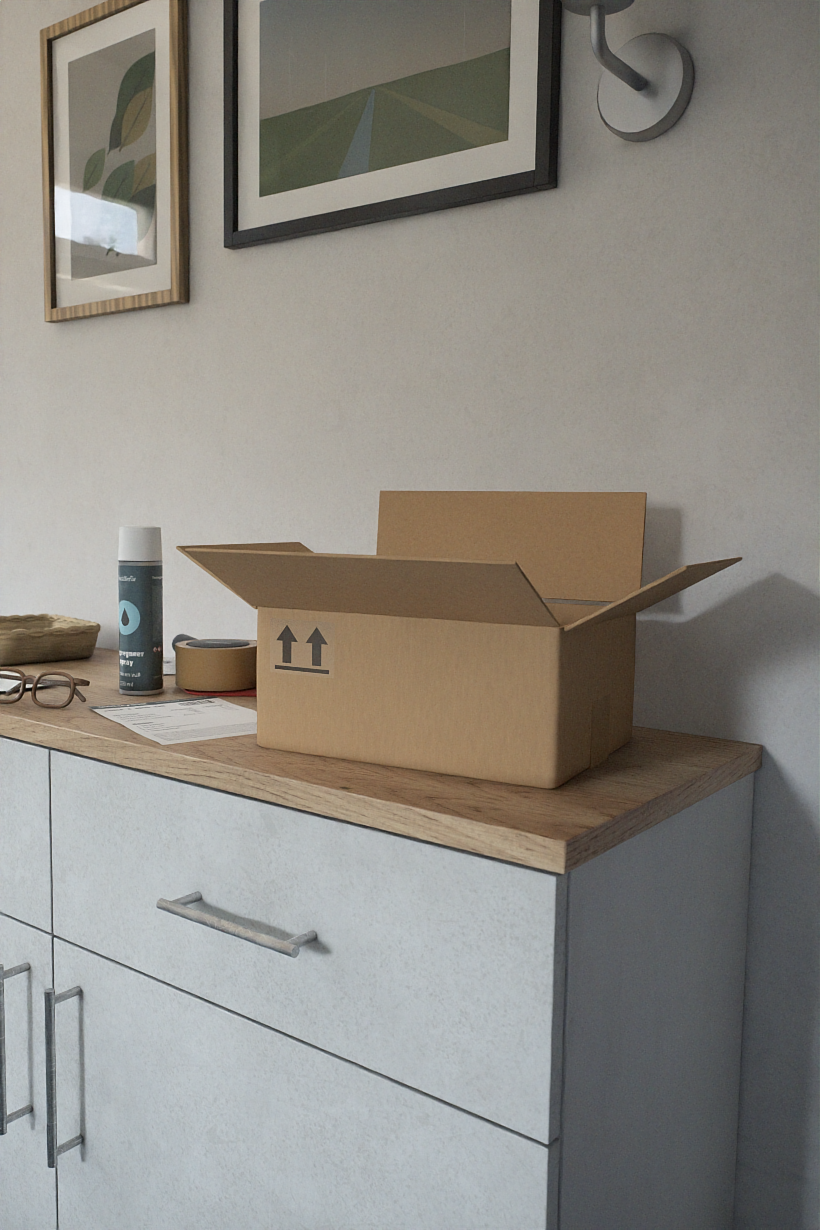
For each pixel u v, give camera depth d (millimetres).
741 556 1041
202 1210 983
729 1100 1049
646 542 1100
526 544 1086
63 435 1690
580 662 885
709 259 1041
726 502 1046
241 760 936
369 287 1298
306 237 1354
